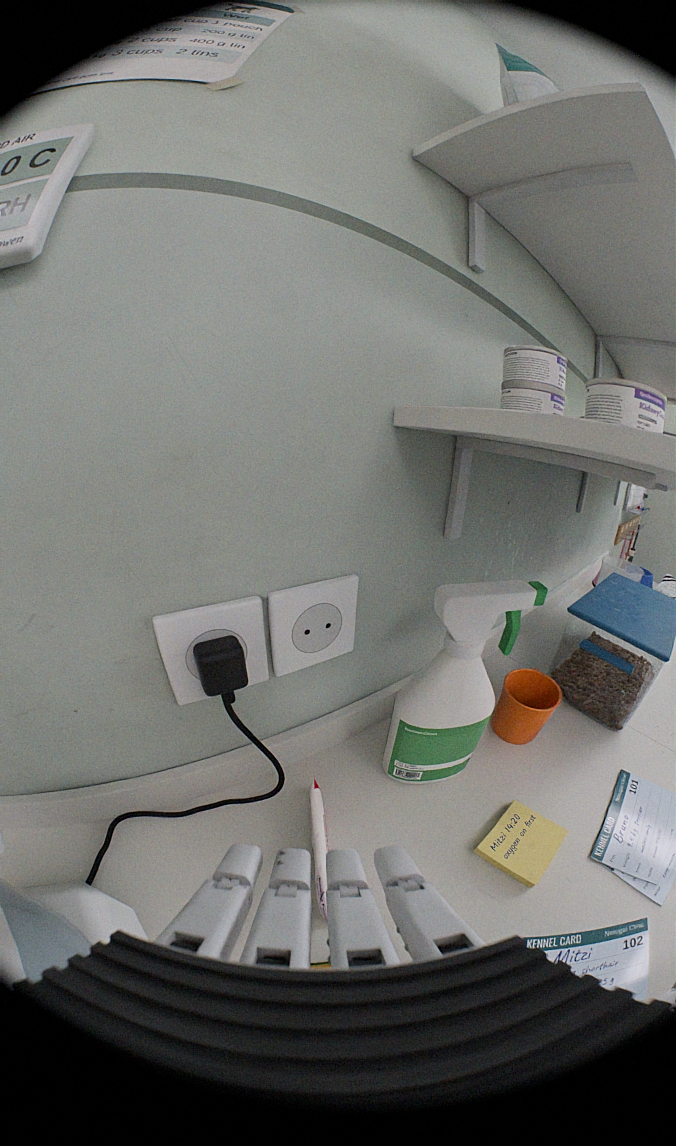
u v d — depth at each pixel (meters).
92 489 0.147
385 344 0.234
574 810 0.239
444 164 0.162
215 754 0.262
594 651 0.355
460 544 0.384
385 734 0.368
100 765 0.185
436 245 0.222
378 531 0.296
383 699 0.370
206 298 0.147
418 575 0.353
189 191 0.100
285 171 0.124
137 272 0.113
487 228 0.246
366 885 0.071
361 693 0.364
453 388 0.295
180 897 0.137
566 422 0.150
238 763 0.264
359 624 0.322
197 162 0.088
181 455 0.177
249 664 0.244
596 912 0.113
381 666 0.369
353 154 0.137
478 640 0.248
